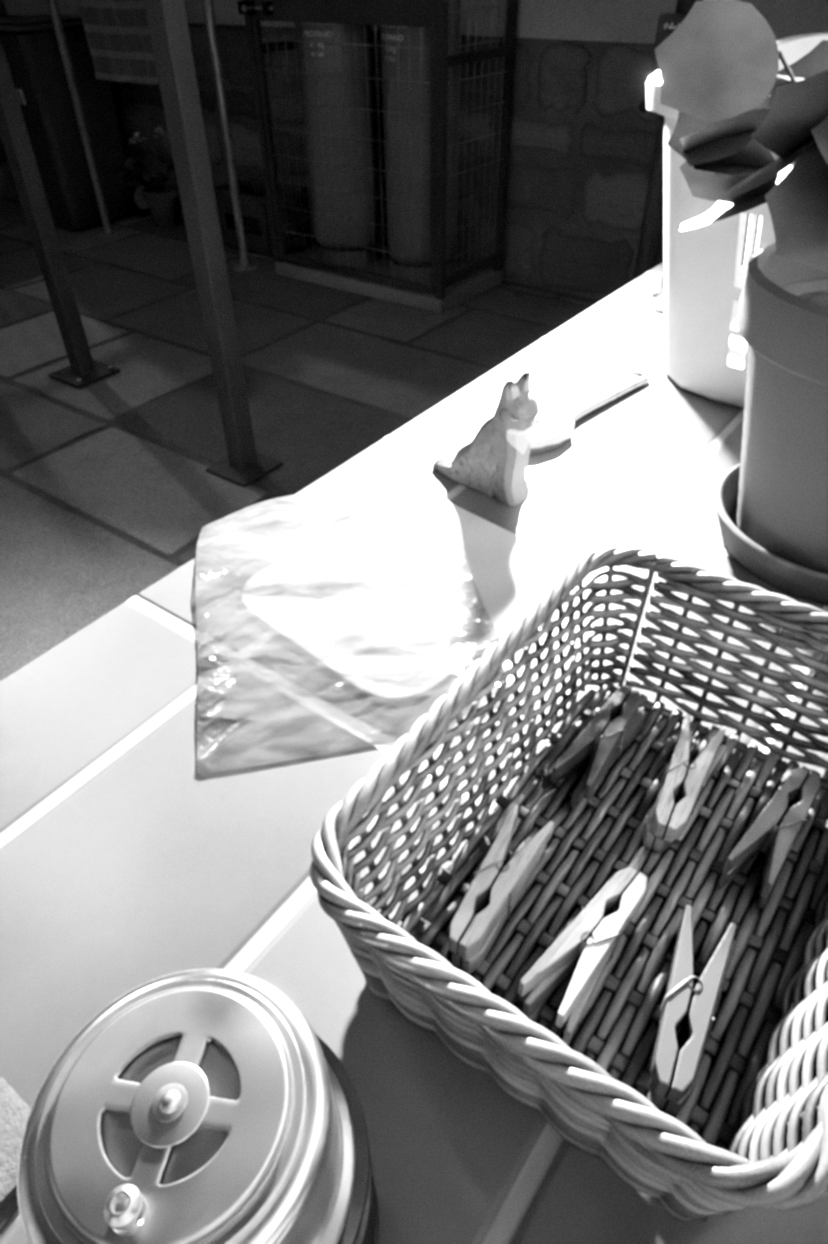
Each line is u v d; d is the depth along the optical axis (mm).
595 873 364
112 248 4106
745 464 530
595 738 395
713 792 397
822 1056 247
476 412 737
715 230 647
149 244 4153
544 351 846
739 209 467
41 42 3818
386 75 2981
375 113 3578
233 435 2244
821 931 322
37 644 1764
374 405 2662
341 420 2578
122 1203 174
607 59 2906
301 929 351
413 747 315
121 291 3584
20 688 468
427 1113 295
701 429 706
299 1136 188
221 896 364
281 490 2253
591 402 727
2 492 2260
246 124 4033
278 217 3547
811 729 398
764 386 476
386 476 650
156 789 411
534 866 360
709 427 709
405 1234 267
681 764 381
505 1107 296
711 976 303
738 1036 308
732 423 714
